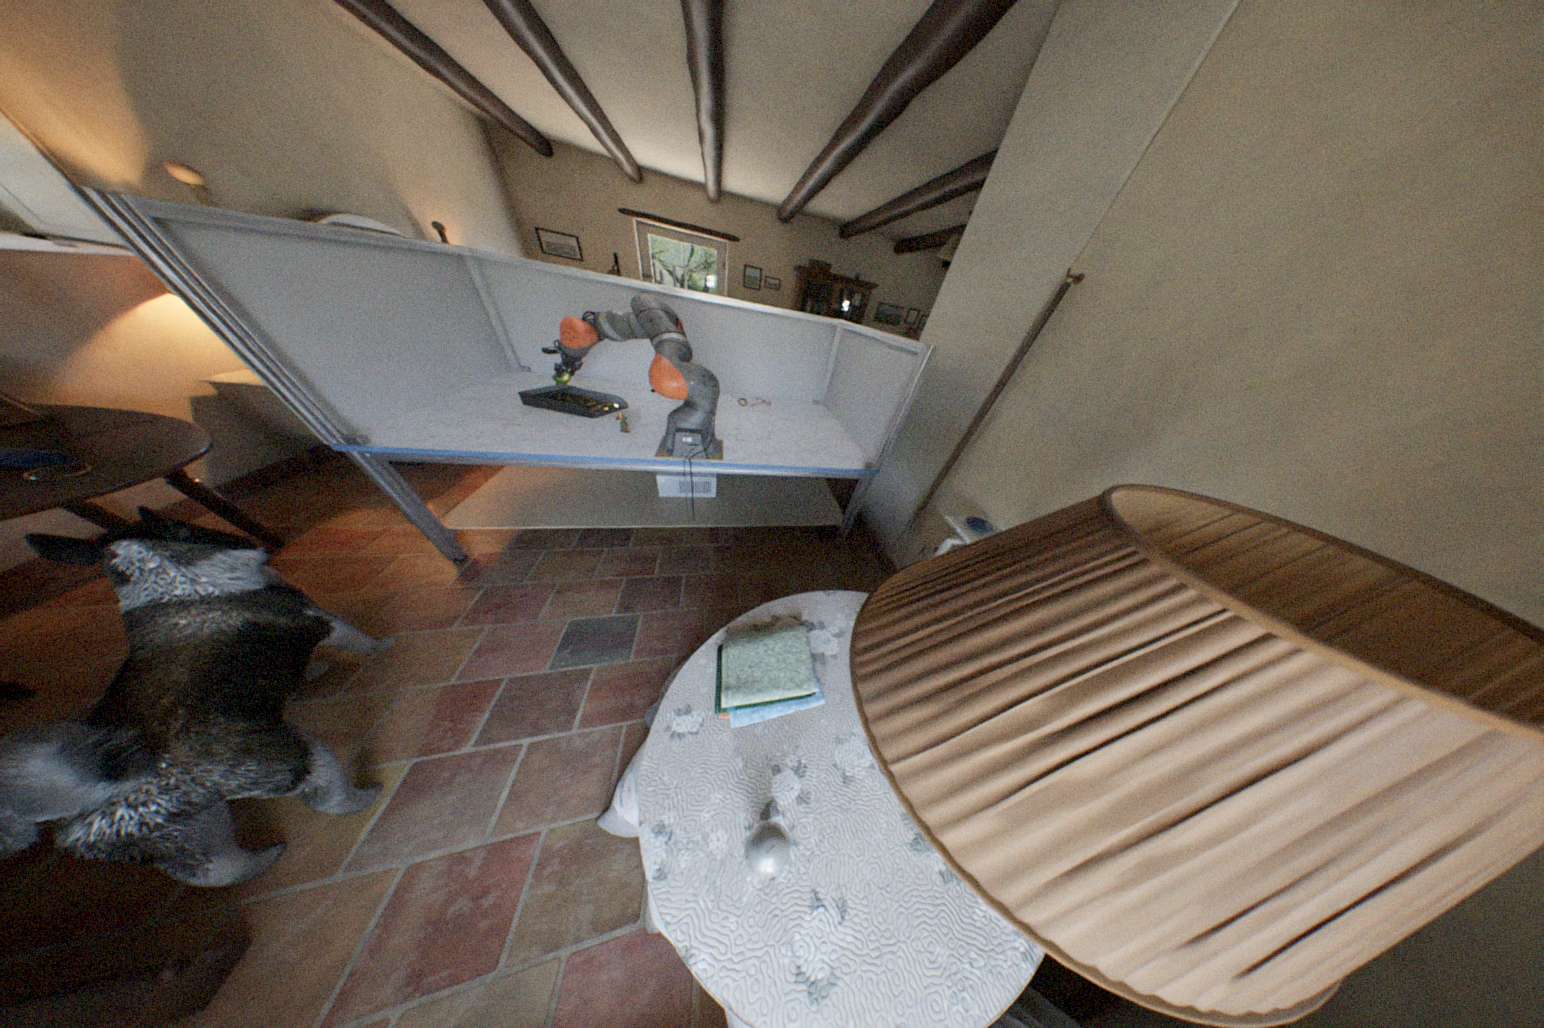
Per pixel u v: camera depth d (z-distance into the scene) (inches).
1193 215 28.78
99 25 49.21
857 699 12.80
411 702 41.56
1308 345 23.10
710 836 19.24
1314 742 6.04
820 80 67.08
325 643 38.97
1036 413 42.78
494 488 67.98
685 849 18.63
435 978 26.55
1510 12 17.28
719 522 71.44
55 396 46.24
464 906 29.63
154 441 39.26
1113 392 34.47
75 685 37.52
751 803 20.80
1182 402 29.34
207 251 31.57
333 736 37.65
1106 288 35.19
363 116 85.65
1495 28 17.61
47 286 45.61
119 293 51.09
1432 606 9.59
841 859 19.37
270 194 68.11
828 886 18.38
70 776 19.40
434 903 29.49
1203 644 6.87
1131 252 33.09
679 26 60.37
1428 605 9.67
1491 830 5.71
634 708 45.31
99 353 49.49
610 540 72.03
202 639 28.55
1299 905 6.52
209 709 25.73
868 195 125.28
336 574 54.35
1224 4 27.14
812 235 177.99
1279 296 24.32
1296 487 23.52
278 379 35.81
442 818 33.83
